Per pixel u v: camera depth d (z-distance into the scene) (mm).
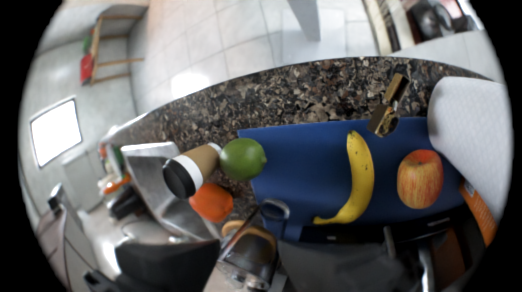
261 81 207
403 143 160
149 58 1431
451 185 131
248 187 291
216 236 435
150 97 1656
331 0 687
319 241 212
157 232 676
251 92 218
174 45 1240
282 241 99
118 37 1282
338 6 692
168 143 334
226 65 1153
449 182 133
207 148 250
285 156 235
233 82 222
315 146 212
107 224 675
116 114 1587
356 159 171
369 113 170
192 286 51
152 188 654
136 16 1123
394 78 124
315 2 348
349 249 50
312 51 892
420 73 118
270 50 995
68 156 794
